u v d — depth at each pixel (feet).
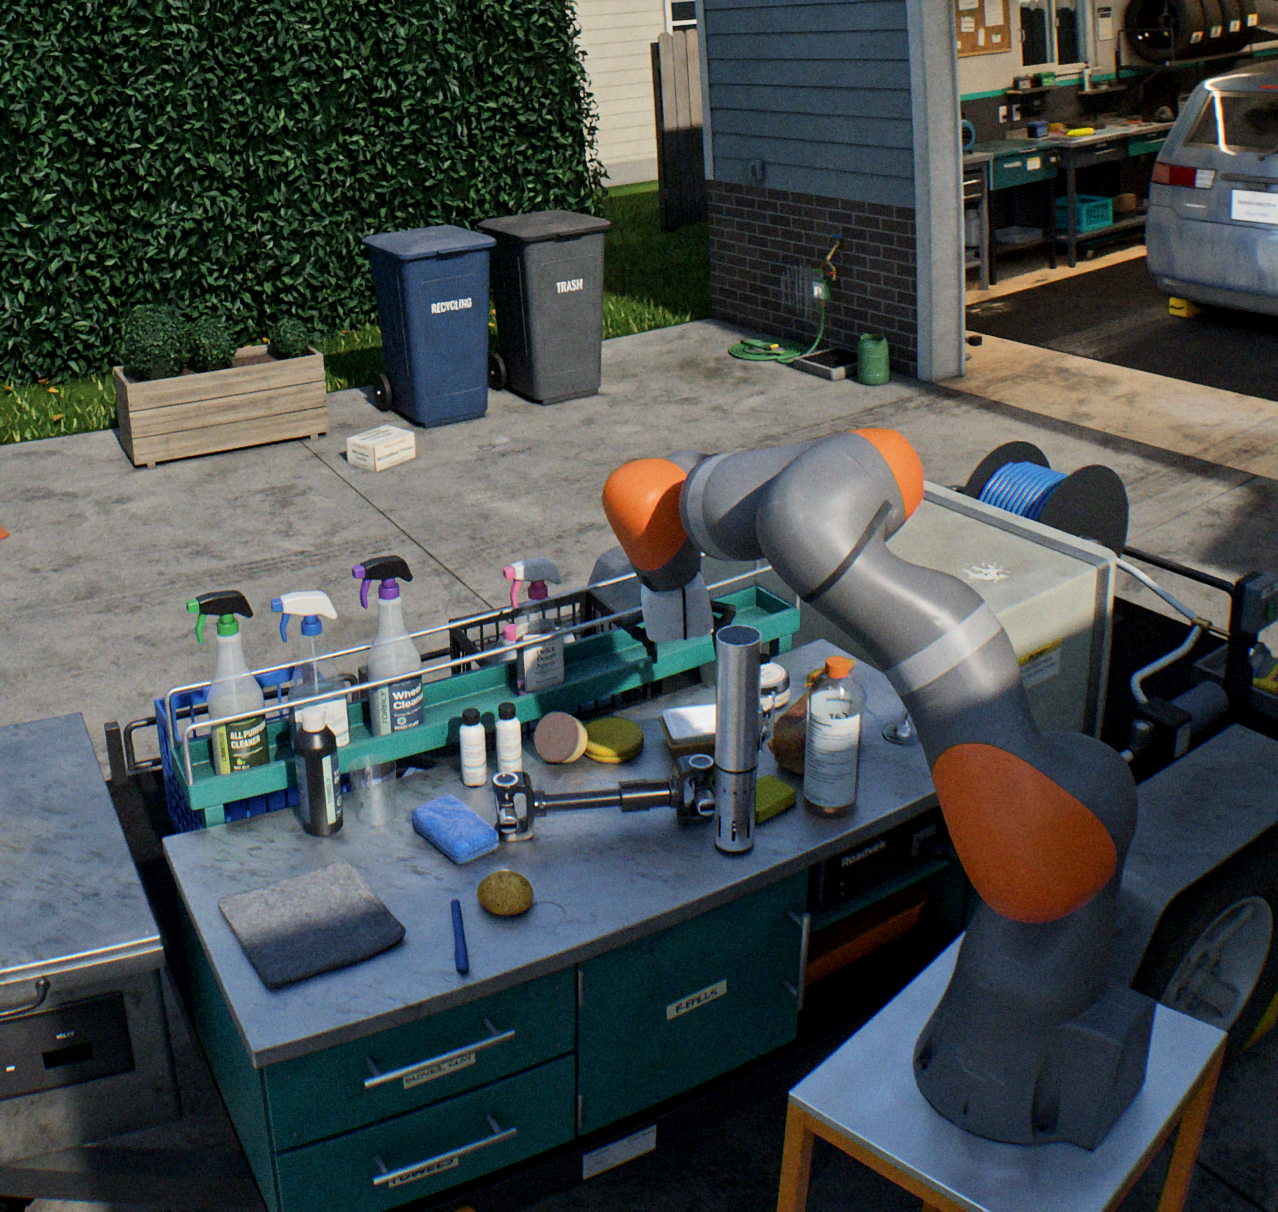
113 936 5.038
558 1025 4.649
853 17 21.325
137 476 19.360
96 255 25.514
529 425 20.348
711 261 25.922
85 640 13.812
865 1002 5.282
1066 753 3.639
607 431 19.649
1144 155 29.925
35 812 6.052
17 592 15.204
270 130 26.642
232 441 20.121
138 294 25.636
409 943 4.712
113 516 17.702
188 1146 6.497
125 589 15.176
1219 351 19.079
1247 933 5.670
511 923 4.777
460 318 20.707
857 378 20.568
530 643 6.242
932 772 3.808
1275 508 13.052
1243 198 19.024
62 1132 4.918
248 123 26.853
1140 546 12.893
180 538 16.749
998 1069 3.496
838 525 4.113
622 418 20.204
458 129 27.604
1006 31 27.950
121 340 25.829
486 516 16.692
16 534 17.164
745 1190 5.719
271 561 15.787
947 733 3.770
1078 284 24.821
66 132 25.087
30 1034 4.855
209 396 19.988
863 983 5.419
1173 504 13.787
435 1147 4.476
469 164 27.963
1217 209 19.569
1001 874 3.425
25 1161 4.852
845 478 4.206
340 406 22.328
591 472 17.931
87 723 11.938
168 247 25.676
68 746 6.719
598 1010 4.713
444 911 4.904
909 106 20.190
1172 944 5.163
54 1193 4.811
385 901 5.010
